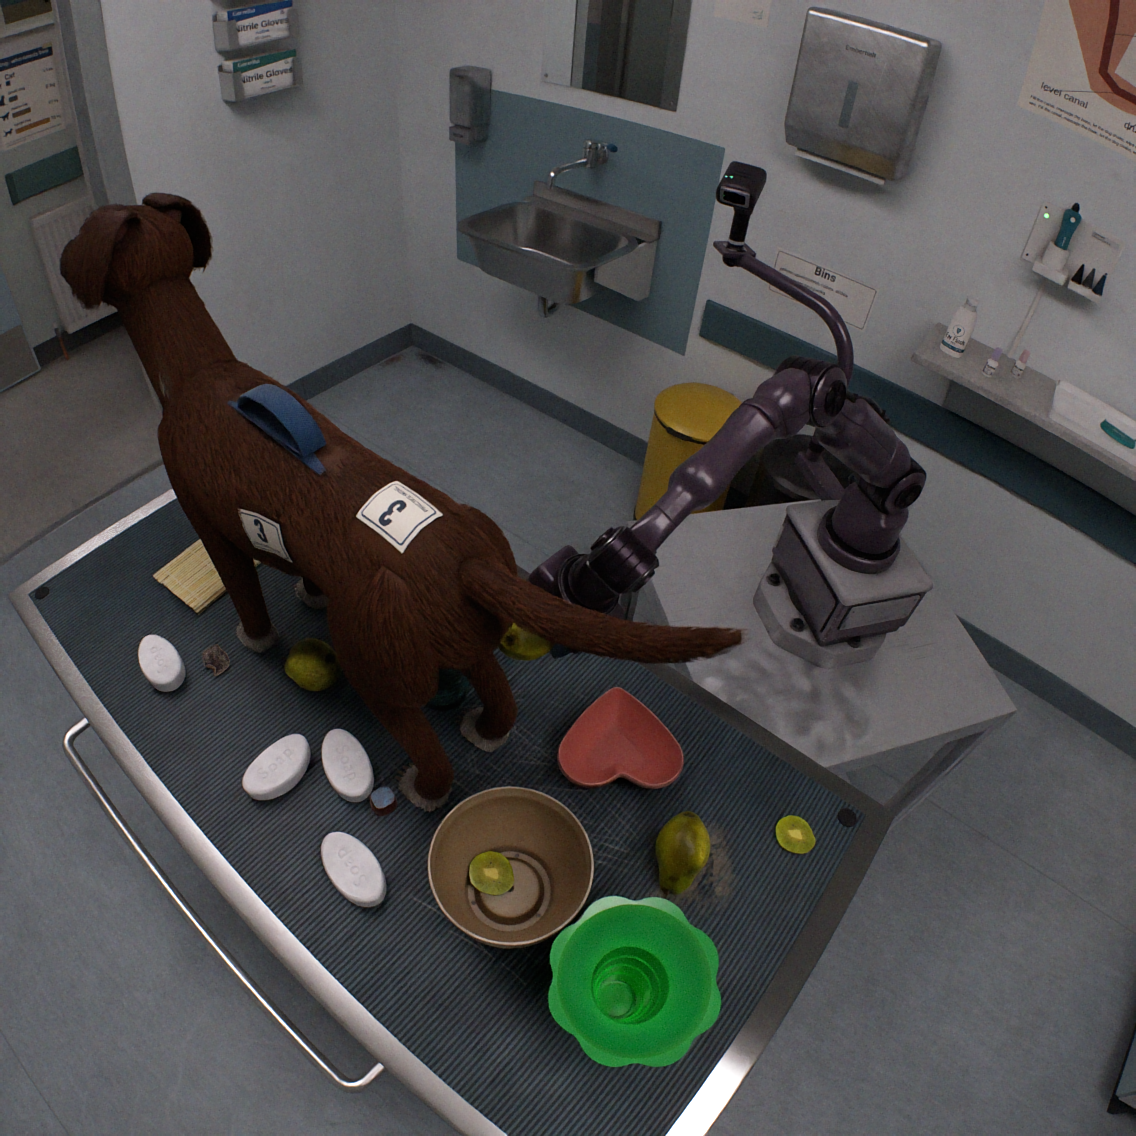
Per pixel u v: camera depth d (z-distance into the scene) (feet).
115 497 7.506
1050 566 5.708
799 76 4.408
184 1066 3.885
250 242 7.031
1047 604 5.920
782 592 3.790
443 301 9.032
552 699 2.959
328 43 6.288
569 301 6.265
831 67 4.223
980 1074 4.072
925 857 5.320
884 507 3.095
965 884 5.152
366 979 2.150
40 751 5.338
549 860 2.425
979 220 4.558
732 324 6.488
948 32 3.831
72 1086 3.586
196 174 6.077
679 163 5.882
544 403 8.909
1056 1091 3.877
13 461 7.841
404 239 8.771
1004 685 6.561
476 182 7.479
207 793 2.540
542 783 2.697
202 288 6.870
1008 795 5.719
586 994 1.887
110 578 3.210
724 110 5.318
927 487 6.163
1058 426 4.362
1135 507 4.872
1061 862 5.256
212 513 2.155
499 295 8.322
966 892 5.104
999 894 5.082
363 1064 4.091
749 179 3.276
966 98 4.066
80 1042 3.826
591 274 6.106
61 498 7.441
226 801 2.528
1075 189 3.929
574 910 2.088
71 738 2.707
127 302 1.995
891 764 5.913
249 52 5.696
